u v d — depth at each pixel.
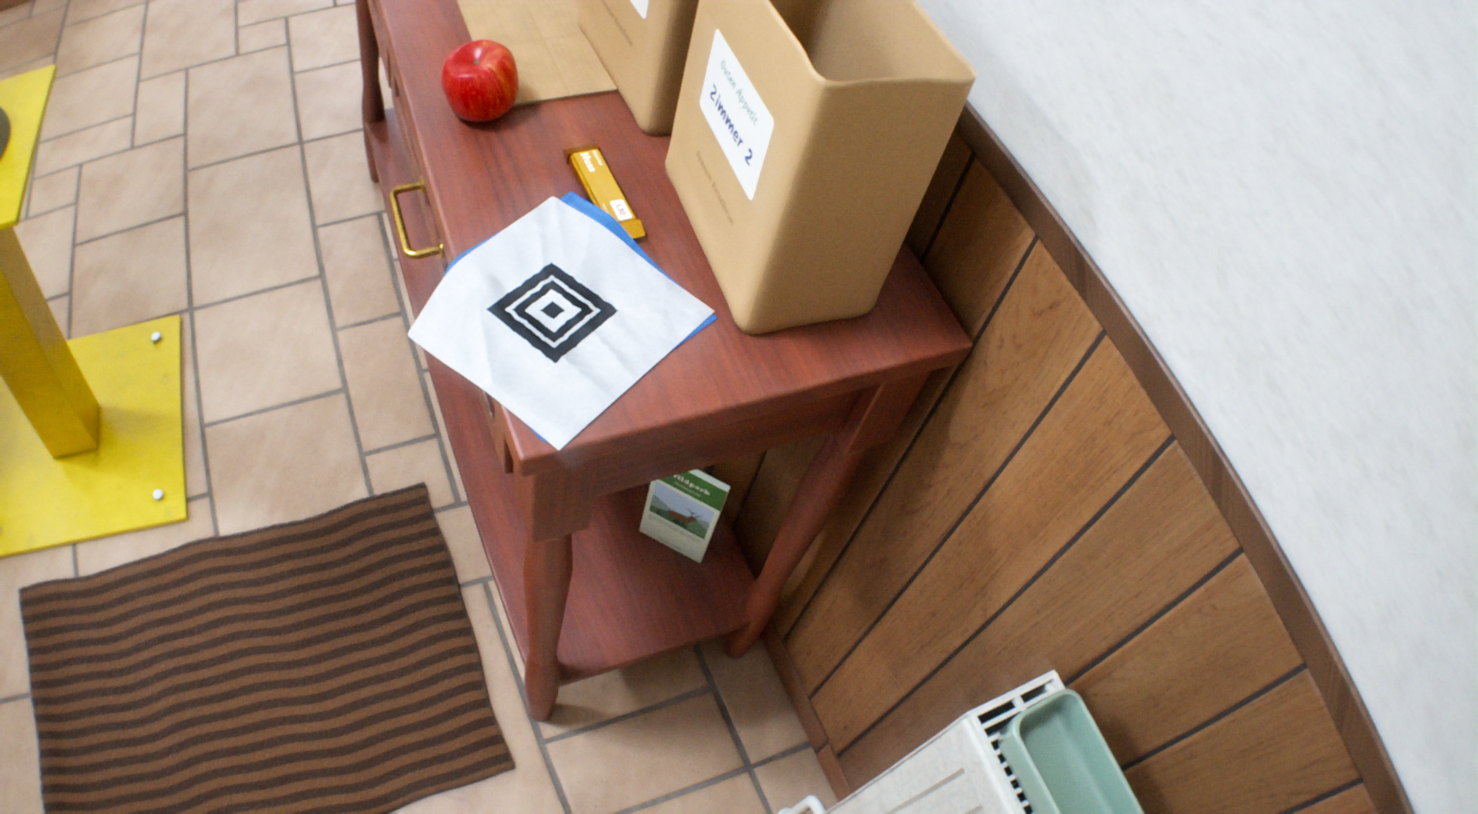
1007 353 0.809
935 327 0.837
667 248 0.830
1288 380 0.544
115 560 1.363
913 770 0.862
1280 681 0.584
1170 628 0.686
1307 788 0.563
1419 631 0.468
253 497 1.485
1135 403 0.678
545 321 0.760
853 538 1.160
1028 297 0.765
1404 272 0.441
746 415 0.771
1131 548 0.714
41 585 1.292
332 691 1.334
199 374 1.591
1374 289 0.464
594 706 1.414
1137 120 0.610
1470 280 0.398
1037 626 0.852
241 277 1.724
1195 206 0.583
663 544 1.399
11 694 1.187
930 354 0.819
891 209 0.712
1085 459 0.746
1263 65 0.495
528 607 1.024
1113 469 0.717
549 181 0.851
